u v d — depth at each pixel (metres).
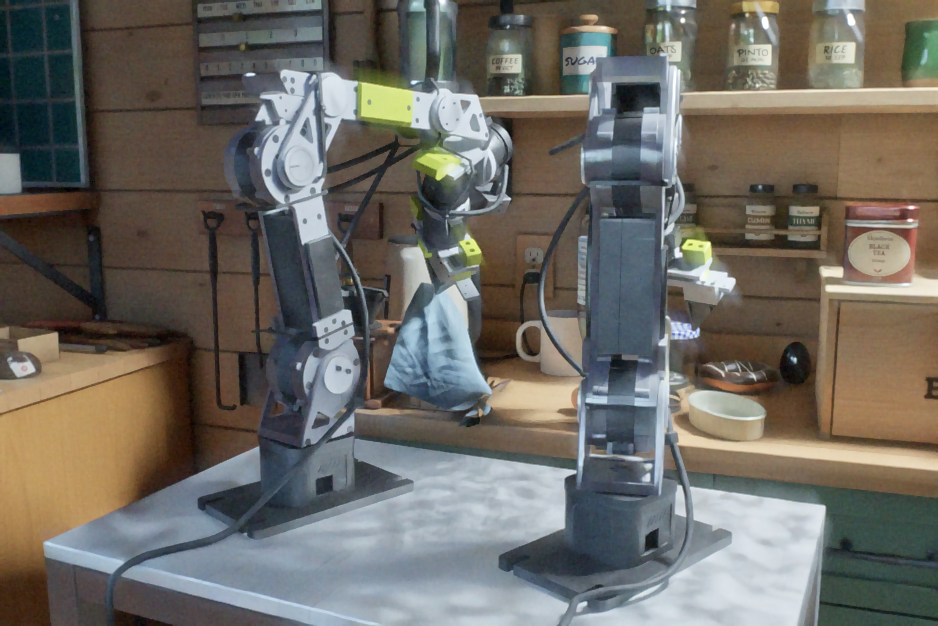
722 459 1.129
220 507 0.990
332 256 0.986
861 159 1.462
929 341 1.101
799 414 1.271
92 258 2.009
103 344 1.842
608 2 1.559
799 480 1.101
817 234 1.439
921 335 1.103
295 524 0.958
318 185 0.968
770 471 1.112
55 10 1.909
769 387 1.384
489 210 1.172
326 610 0.785
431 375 1.295
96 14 1.919
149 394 1.849
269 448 1.008
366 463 1.132
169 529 0.956
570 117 1.611
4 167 1.805
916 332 1.104
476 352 1.574
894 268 1.139
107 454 1.744
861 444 1.137
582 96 1.392
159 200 1.935
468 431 1.241
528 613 0.779
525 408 1.308
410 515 0.994
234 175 0.940
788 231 1.452
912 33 1.283
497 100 1.438
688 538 0.842
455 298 1.503
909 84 1.296
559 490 1.067
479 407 1.282
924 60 1.269
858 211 1.146
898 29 1.415
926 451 1.108
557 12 1.591
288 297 1.004
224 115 1.831
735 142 1.524
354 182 1.186
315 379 0.989
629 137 0.804
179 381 1.936
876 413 1.133
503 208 1.240
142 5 1.876
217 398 1.900
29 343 1.688
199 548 0.910
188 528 0.959
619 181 0.806
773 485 1.130
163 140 1.909
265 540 0.929
